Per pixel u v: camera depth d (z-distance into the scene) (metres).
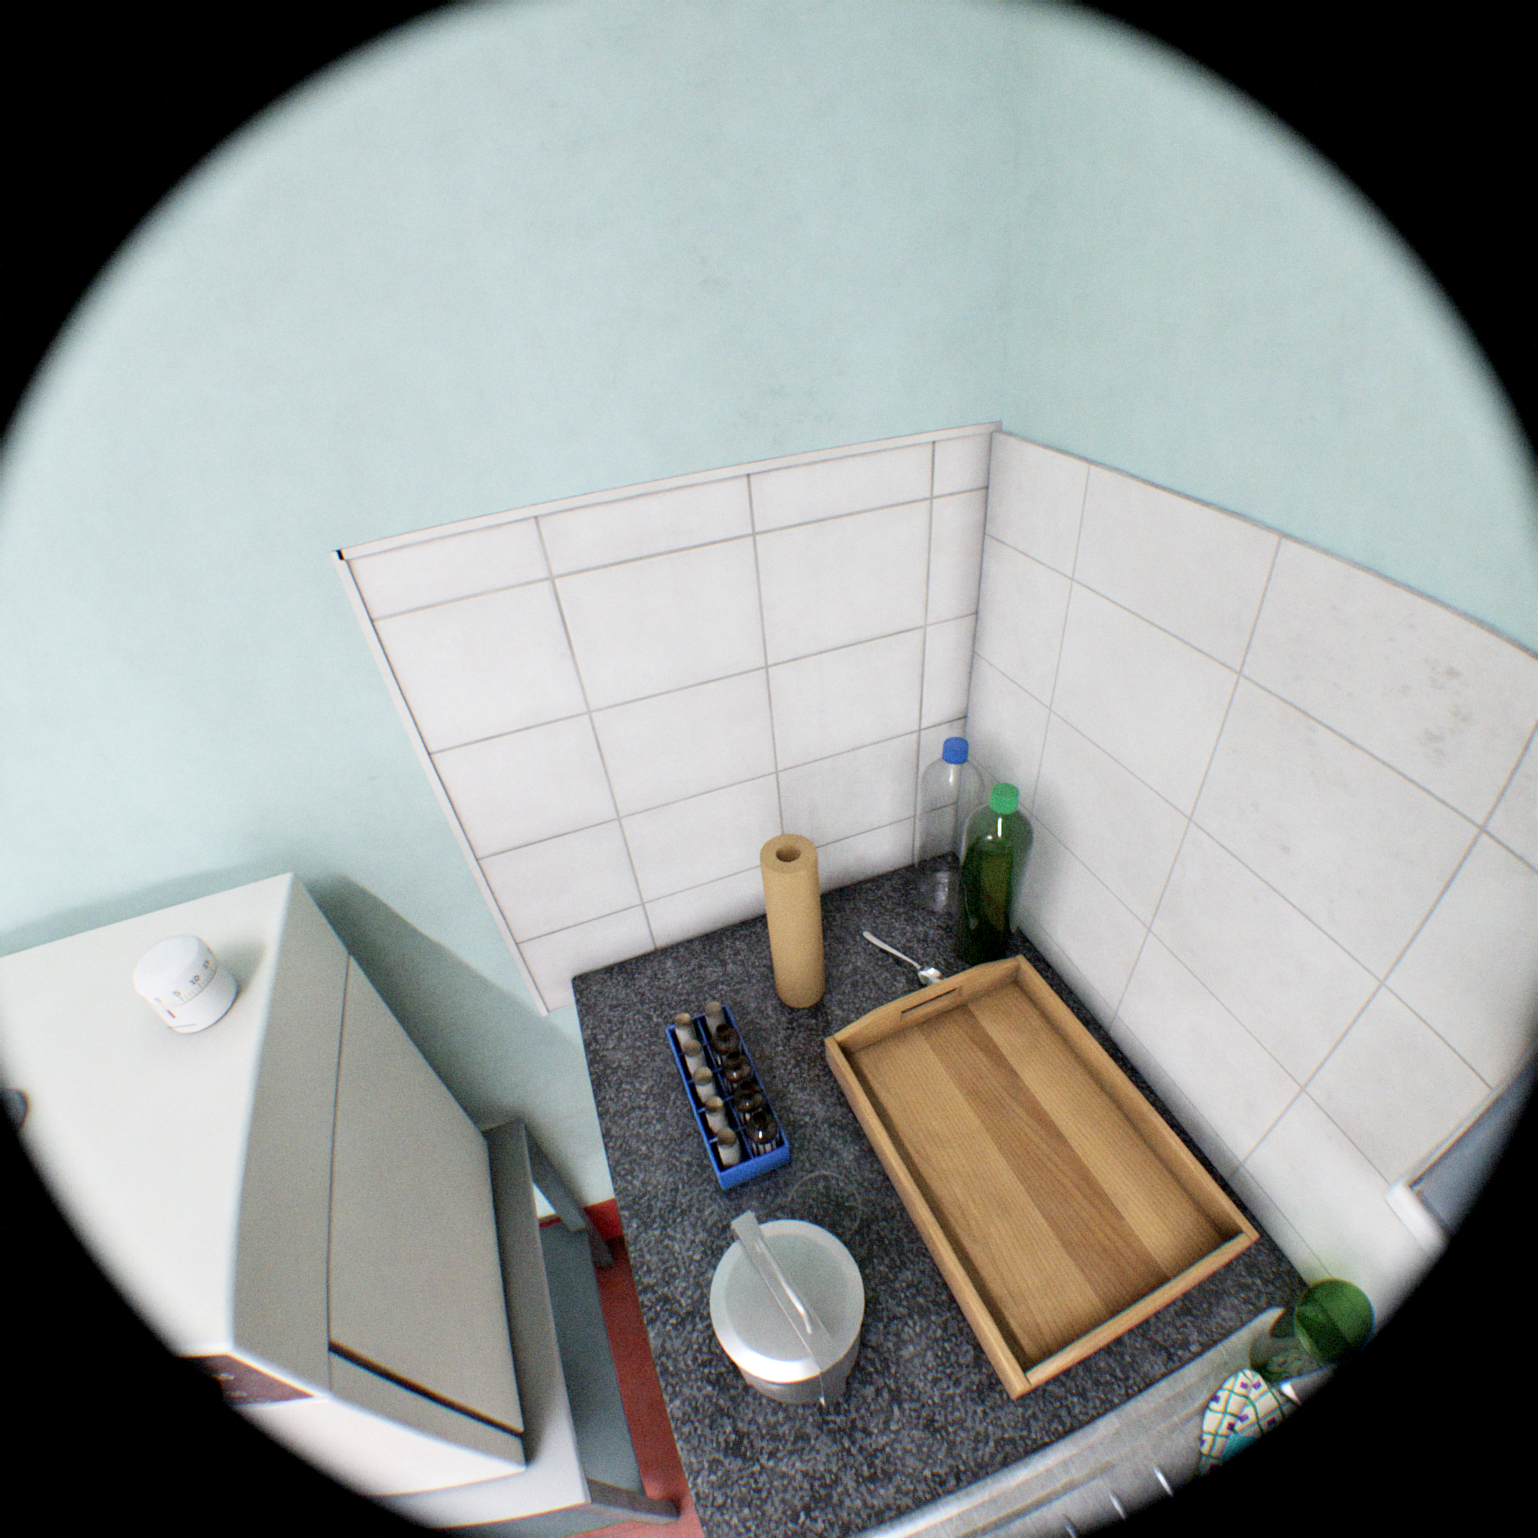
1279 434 0.449
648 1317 0.633
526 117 0.459
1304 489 0.445
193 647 0.580
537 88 0.450
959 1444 0.529
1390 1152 0.478
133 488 0.498
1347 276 0.363
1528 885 0.351
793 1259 0.547
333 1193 0.548
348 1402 0.441
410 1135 0.753
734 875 0.966
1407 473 0.375
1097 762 0.722
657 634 0.732
